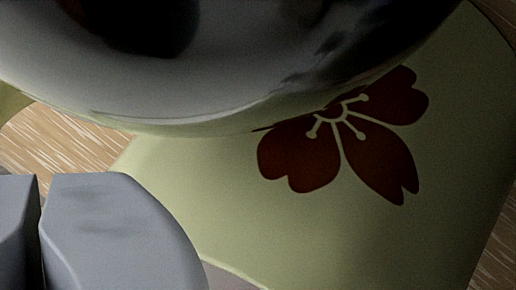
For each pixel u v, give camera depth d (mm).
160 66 279
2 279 236
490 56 407
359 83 300
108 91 290
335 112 373
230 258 338
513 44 415
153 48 275
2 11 283
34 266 253
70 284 225
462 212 381
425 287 363
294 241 344
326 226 350
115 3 270
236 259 338
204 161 363
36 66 292
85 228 236
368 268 349
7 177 261
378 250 354
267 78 283
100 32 275
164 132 307
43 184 555
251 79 282
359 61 289
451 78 394
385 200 362
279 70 281
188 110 292
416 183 370
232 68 279
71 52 282
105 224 237
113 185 253
